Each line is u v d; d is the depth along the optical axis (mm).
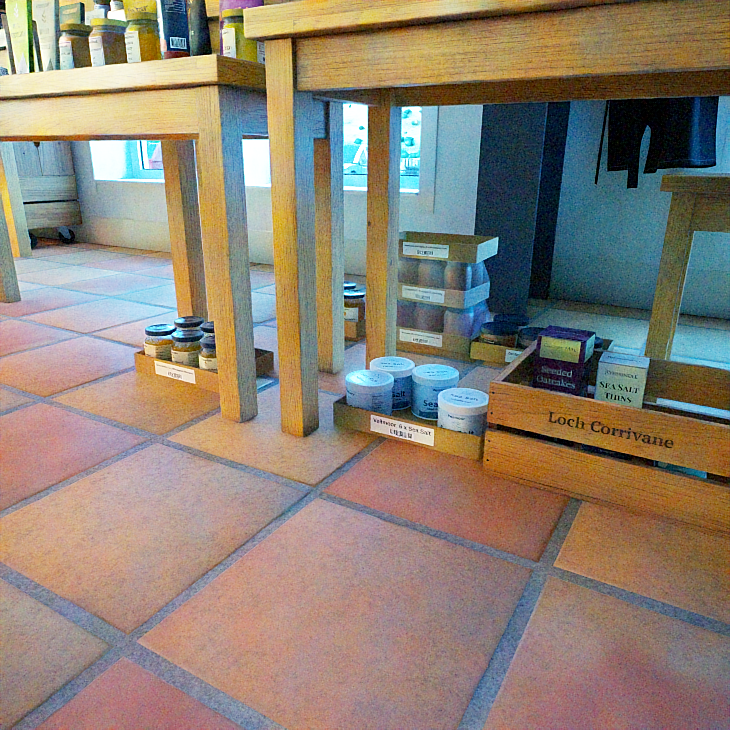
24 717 470
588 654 533
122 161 2961
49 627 558
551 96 876
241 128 867
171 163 1395
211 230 896
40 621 565
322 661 523
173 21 835
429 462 868
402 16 653
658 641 548
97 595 599
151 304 1782
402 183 2294
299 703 482
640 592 611
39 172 2724
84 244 2955
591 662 524
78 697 486
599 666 520
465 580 625
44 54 1217
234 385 968
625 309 1769
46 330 1500
